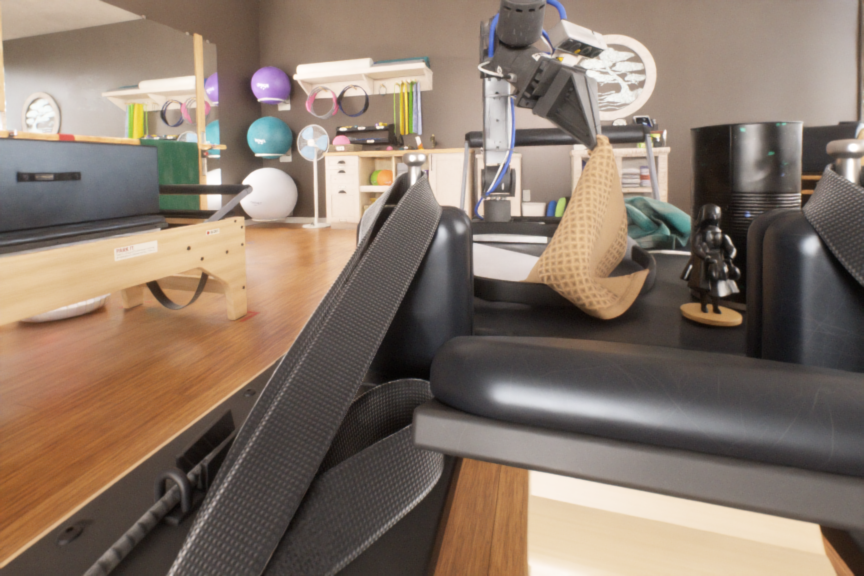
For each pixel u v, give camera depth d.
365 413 0.261
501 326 0.404
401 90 4.524
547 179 4.215
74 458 0.940
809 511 0.112
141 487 0.238
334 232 4.254
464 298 0.326
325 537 0.189
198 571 0.165
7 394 1.218
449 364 0.158
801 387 0.124
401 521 0.212
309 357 0.232
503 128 0.885
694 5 3.789
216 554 0.169
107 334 1.660
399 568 0.187
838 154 0.269
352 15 4.776
